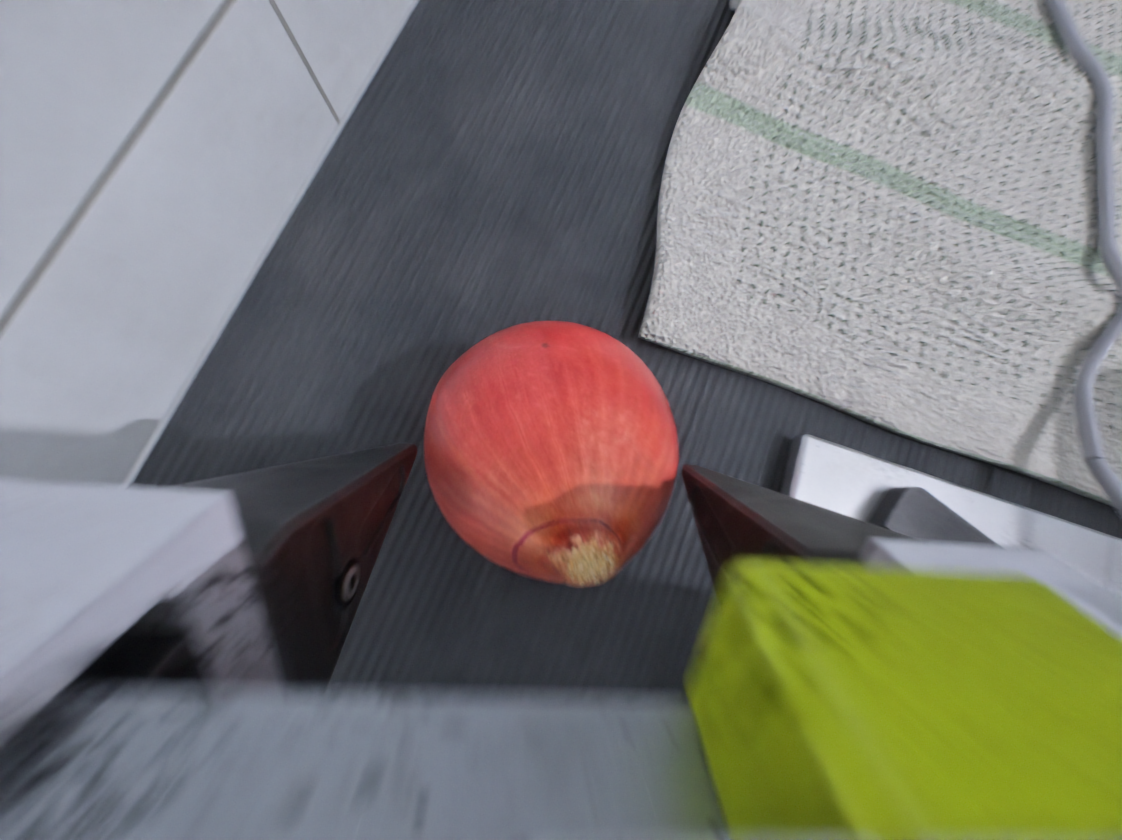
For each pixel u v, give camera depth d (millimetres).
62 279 185
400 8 308
